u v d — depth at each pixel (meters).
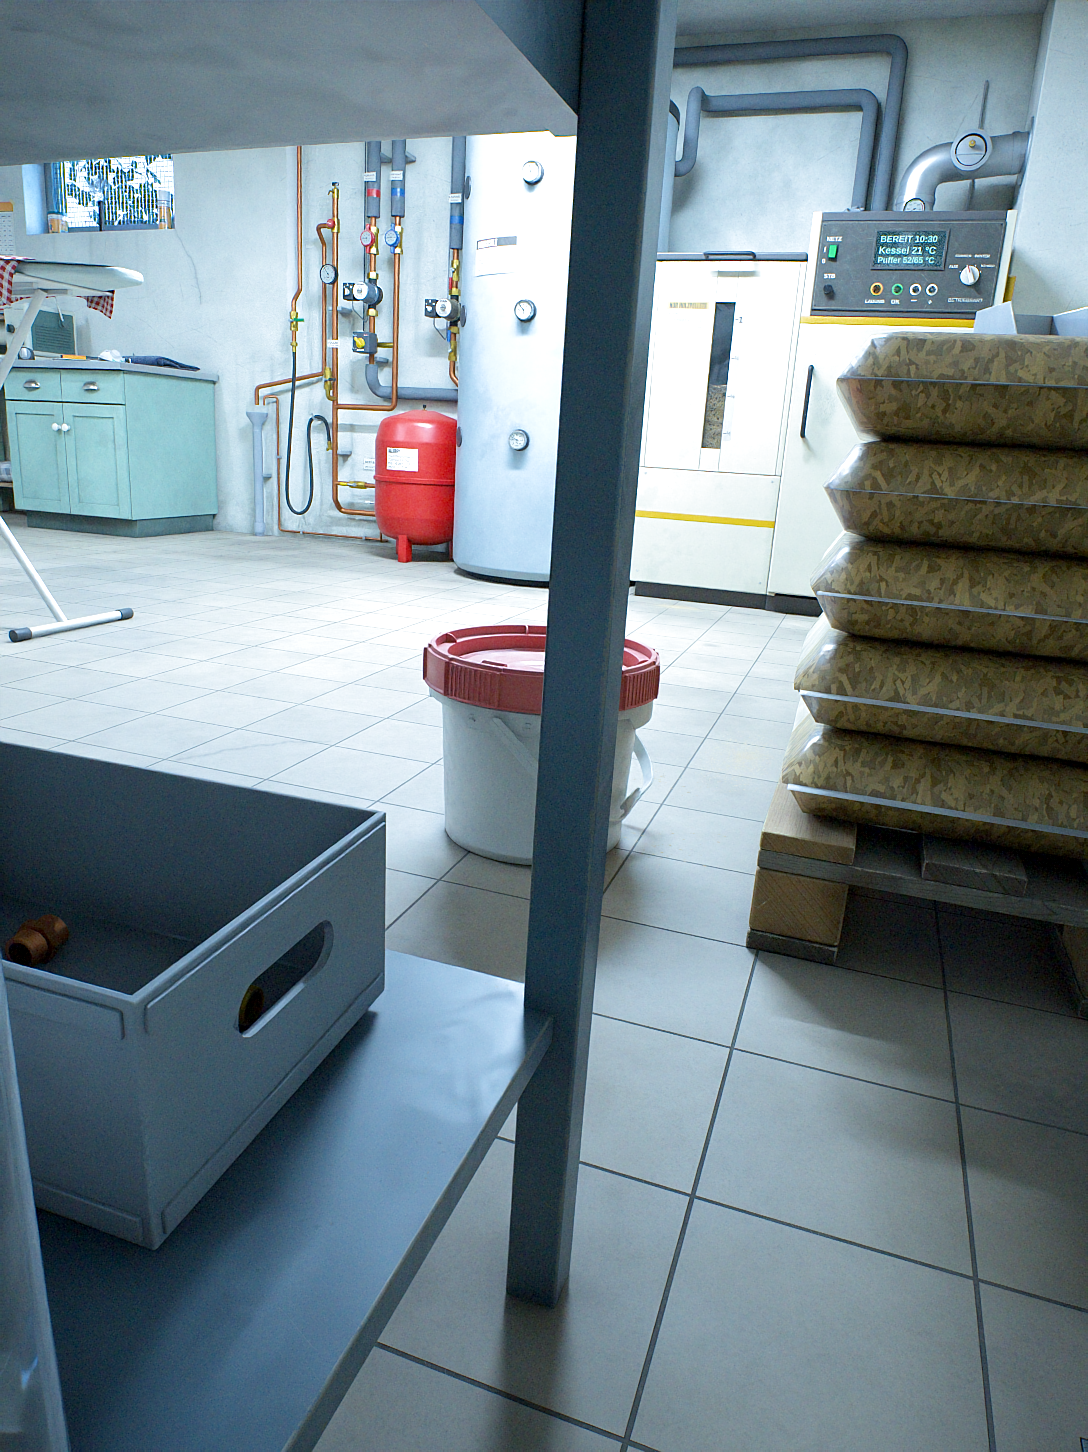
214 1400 0.312
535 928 0.532
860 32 3.521
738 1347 0.583
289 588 3.318
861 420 0.939
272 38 0.352
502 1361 0.565
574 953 0.527
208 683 2.033
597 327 0.437
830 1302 0.618
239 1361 0.327
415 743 1.715
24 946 0.538
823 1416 0.542
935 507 0.924
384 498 4.114
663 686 2.240
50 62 0.384
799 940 1.048
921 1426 0.538
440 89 0.396
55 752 0.569
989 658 0.974
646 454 3.438
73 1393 0.311
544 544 3.583
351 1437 0.516
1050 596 0.909
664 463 3.424
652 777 1.374
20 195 4.972
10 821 0.594
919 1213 0.697
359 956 0.501
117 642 2.362
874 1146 0.765
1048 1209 0.707
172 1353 0.328
